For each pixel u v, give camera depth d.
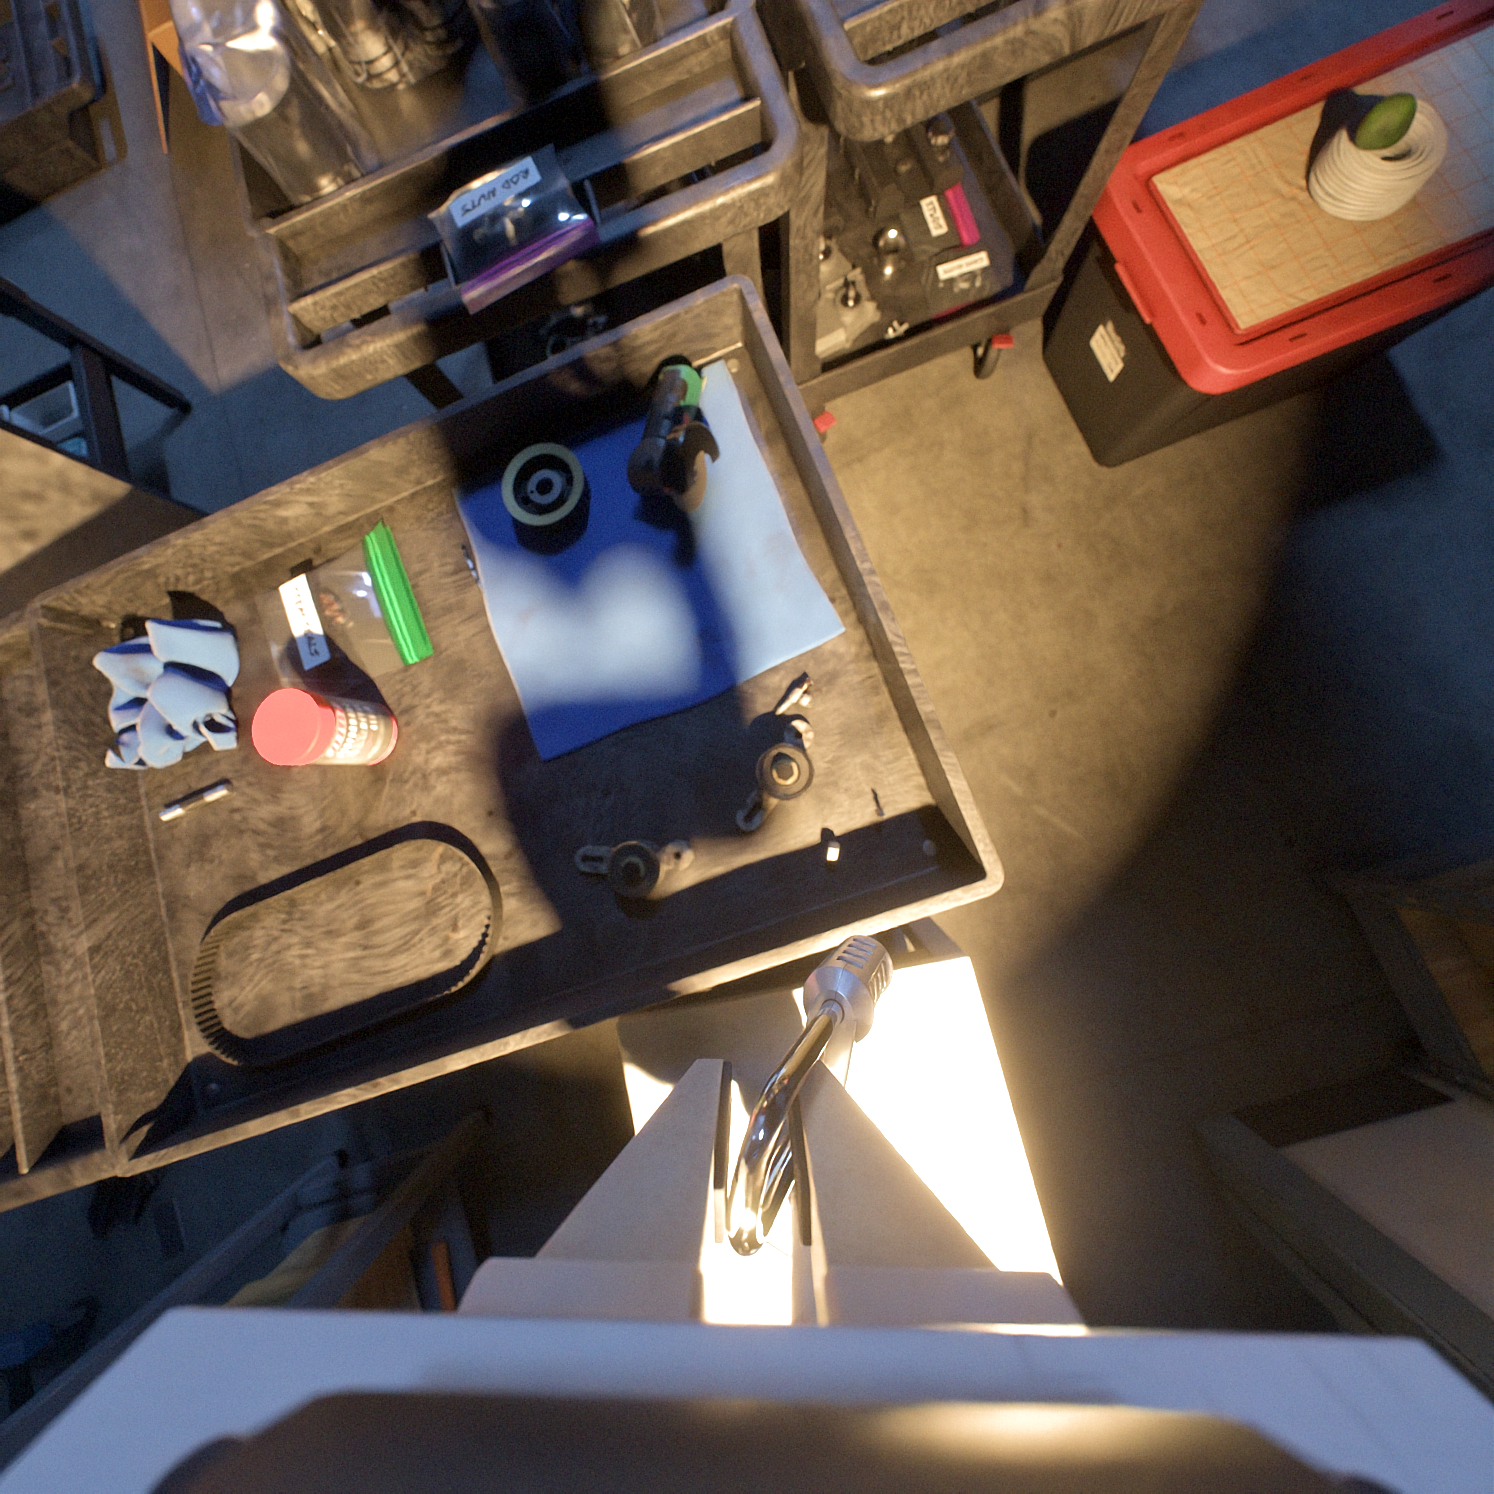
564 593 0.542
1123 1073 1.095
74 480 0.810
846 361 1.162
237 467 1.588
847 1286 0.058
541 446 0.533
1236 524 1.178
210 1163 1.358
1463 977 0.934
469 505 0.569
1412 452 1.144
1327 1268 0.808
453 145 0.546
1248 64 1.287
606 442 0.554
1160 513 1.203
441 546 0.571
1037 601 1.220
